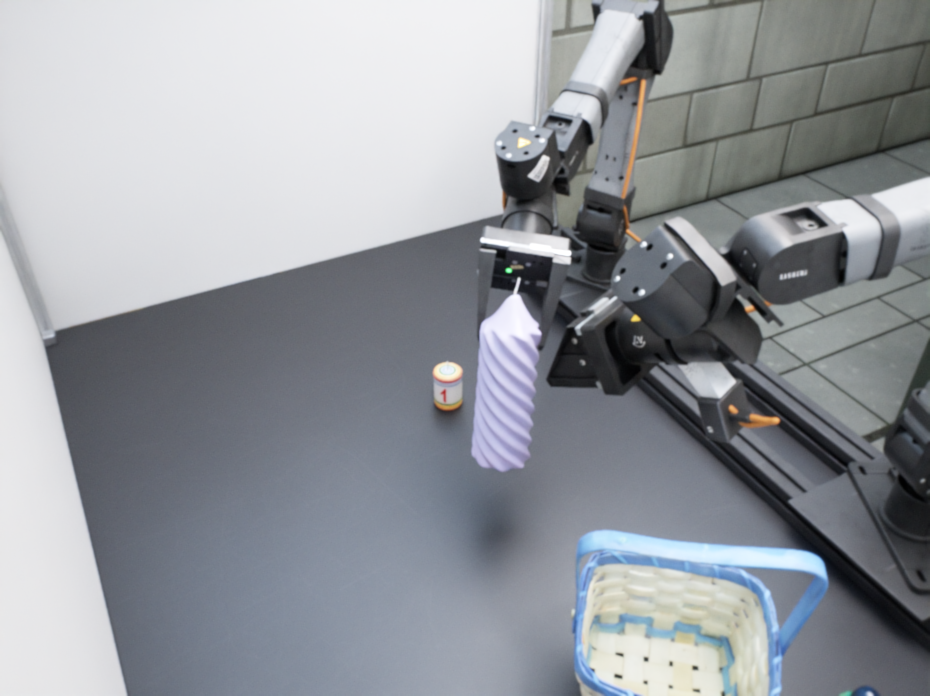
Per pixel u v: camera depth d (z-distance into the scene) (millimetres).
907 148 3921
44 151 1188
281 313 1378
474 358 1284
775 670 746
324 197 1442
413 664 873
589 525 1022
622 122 1199
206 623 912
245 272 1446
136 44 1170
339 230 1492
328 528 1017
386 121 1420
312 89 1328
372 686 854
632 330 742
